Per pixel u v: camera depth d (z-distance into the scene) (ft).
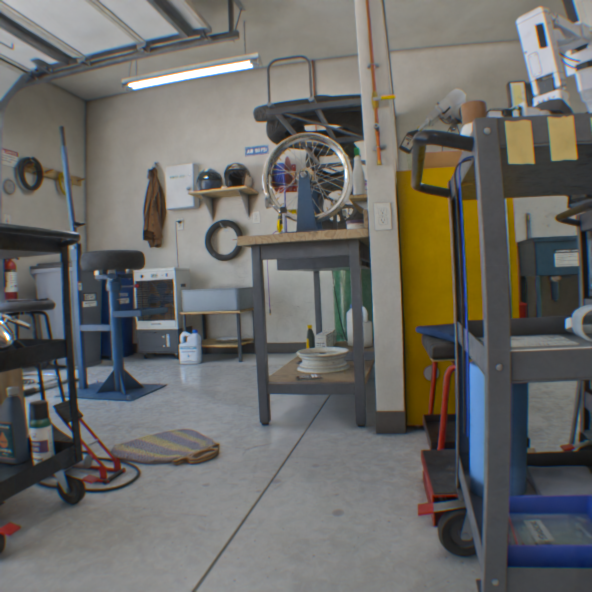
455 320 3.492
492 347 2.045
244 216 14.913
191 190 14.842
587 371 1.964
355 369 6.928
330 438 6.503
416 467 5.270
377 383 6.583
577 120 1.959
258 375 7.251
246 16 11.561
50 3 8.616
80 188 15.934
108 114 16.001
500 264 2.034
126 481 5.137
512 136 2.022
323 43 13.255
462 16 11.743
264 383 7.232
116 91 15.642
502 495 2.035
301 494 4.748
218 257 14.774
